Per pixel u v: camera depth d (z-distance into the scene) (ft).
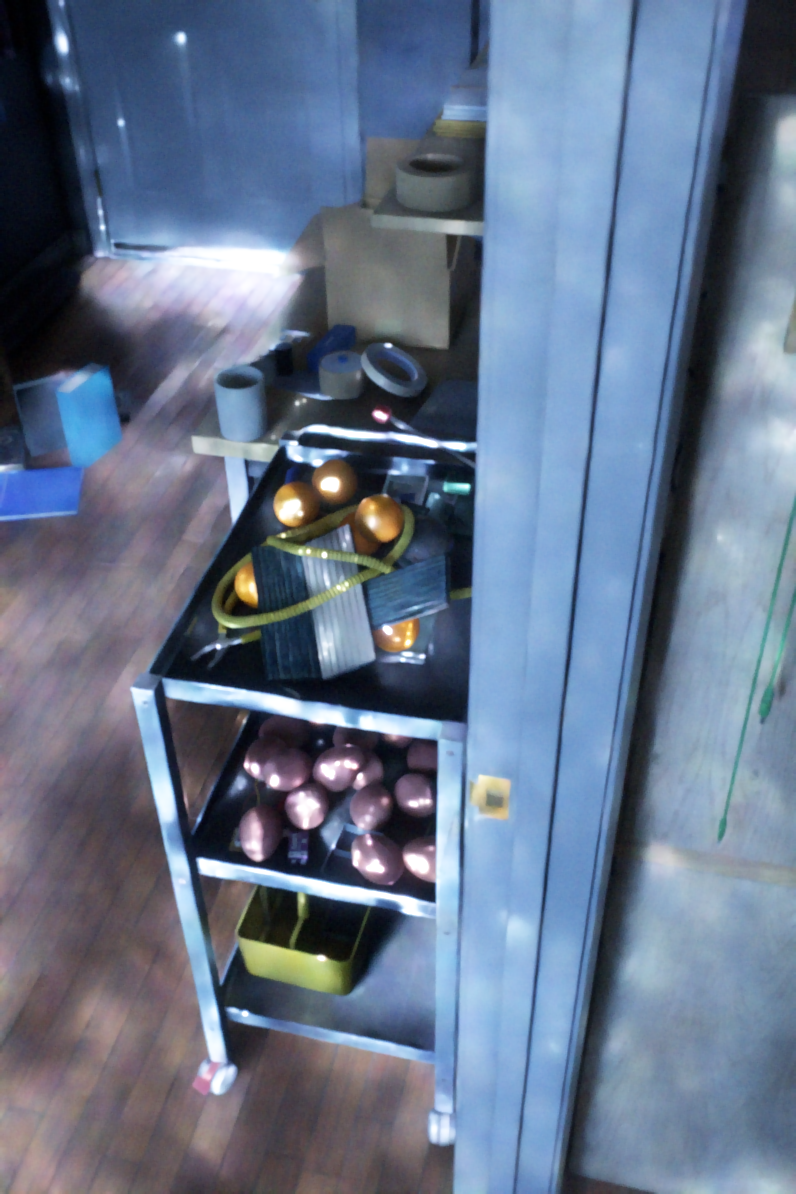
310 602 4.605
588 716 3.411
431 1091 6.191
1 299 13.205
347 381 6.447
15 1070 6.324
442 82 12.382
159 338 12.857
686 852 4.203
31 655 8.892
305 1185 5.830
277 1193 5.802
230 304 13.478
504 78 2.379
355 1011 6.043
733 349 2.985
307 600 4.611
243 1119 6.092
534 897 3.928
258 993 6.133
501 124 2.436
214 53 12.767
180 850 5.046
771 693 3.478
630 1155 5.605
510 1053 4.557
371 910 6.172
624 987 4.793
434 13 11.984
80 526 10.170
